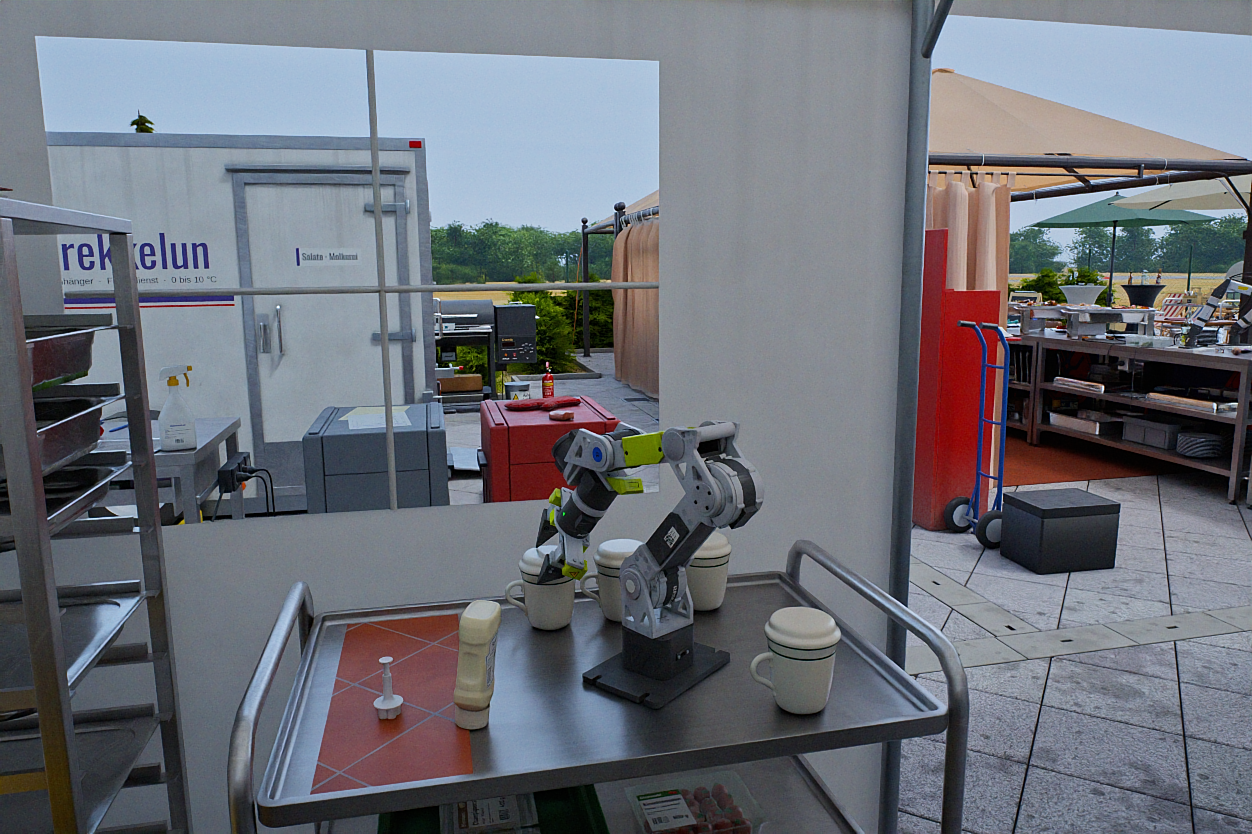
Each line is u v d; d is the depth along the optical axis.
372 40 1.353
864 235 1.573
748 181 1.515
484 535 1.522
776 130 1.510
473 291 1.448
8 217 0.861
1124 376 6.436
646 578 1.124
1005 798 2.302
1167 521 4.776
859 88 1.527
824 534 1.651
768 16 1.474
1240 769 2.415
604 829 1.137
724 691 1.125
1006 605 3.623
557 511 1.280
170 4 1.277
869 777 1.758
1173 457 5.481
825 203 1.549
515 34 1.394
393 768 0.952
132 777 1.315
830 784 1.741
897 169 1.566
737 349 1.562
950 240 4.973
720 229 1.520
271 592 1.458
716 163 1.499
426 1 1.358
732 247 1.529
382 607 1.378
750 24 1.470
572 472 1.240
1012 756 2.502
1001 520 4.319
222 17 1.296
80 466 1.219
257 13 1.307
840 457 1.632
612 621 1.354
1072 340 6.290
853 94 1.527
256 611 1.456
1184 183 9.327
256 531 1.437
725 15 1.459
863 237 1.573
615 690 1.117
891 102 1.543
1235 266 14.235
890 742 1.708
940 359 4.504
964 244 4.972
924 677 2.995
